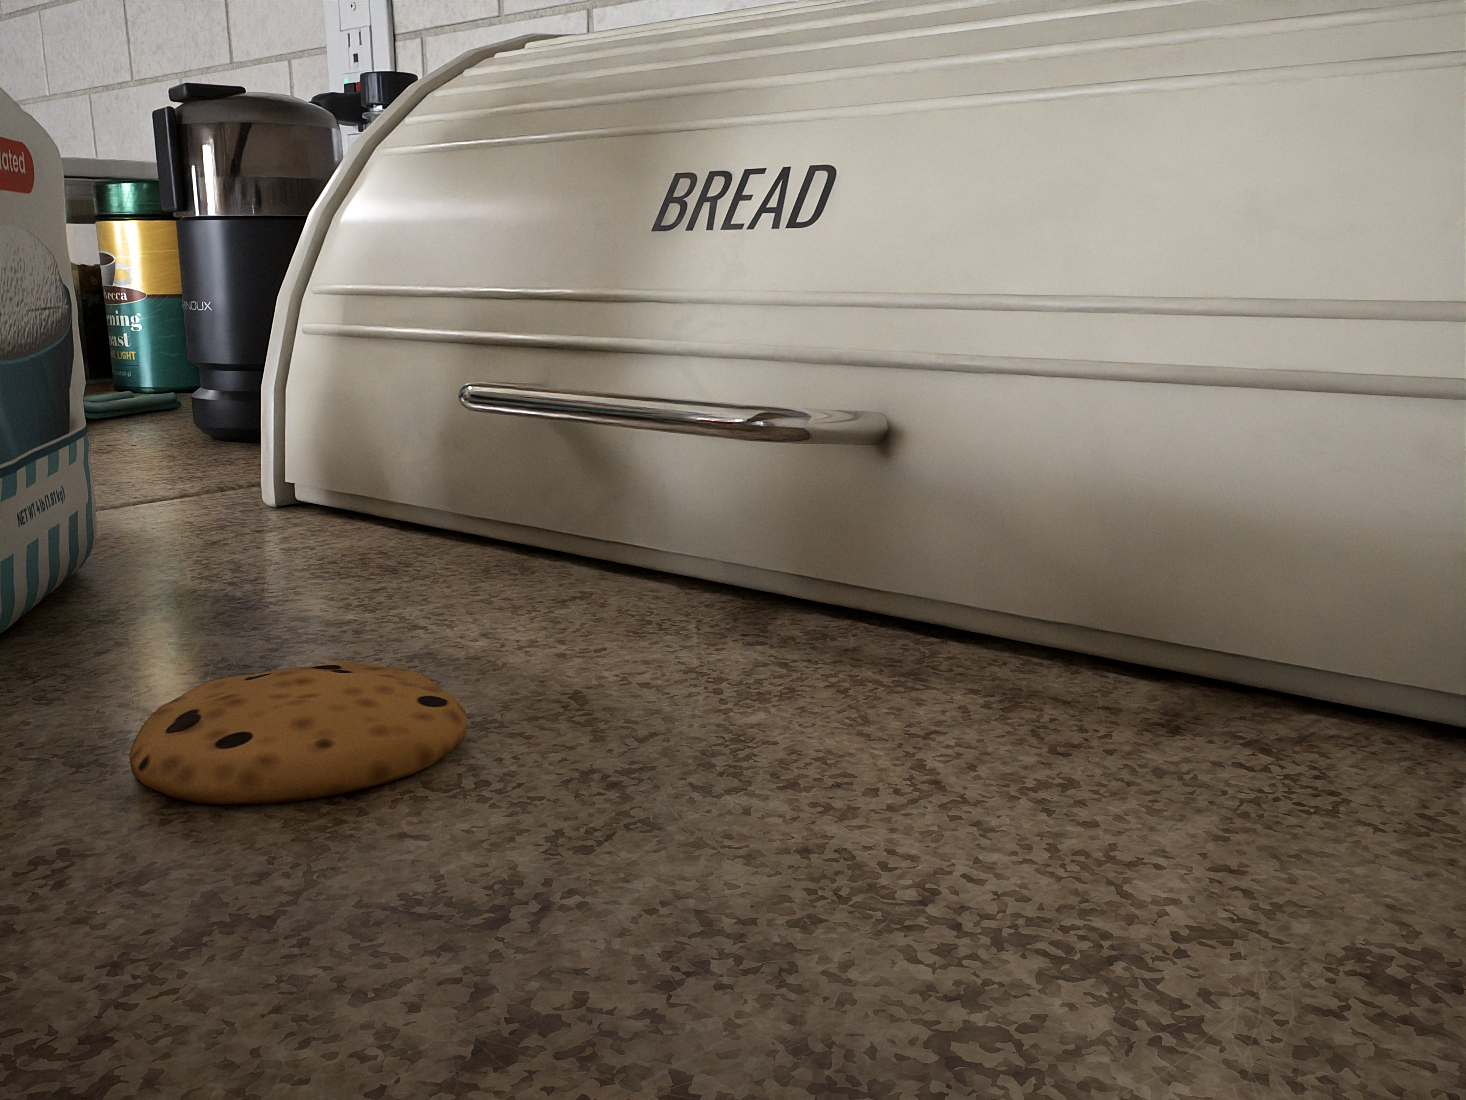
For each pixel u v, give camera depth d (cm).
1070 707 26.6
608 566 38.8
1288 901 18.6
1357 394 25.2
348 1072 14.9
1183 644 27.3
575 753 24.3
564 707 26.8
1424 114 26.2
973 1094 14.4
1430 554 24.3
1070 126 31.1
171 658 30.3
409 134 48.4
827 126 35.8
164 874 19.7
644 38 46.6
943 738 24.9
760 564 34.3
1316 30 29.1
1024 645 30.8
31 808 22.1
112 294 88.2
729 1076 14.8
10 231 32.3
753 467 34.1
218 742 22.8
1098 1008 16.0
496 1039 15.5
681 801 22.2
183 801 22.3
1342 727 25.4
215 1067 15.0
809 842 20.6
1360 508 25.0
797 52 39.3
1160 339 27.7
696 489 35.4
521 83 46.9
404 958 17.3
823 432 29.9
